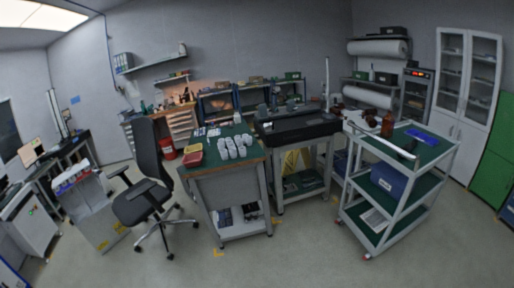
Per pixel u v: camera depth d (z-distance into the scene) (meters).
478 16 0.755
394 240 0.984
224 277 1.080
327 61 1.180
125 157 2.899
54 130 1.855
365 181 1.157
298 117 1.425
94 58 1.975
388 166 1.071
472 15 0.832
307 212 1.604
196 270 1.124
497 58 0.632
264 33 2.771
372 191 1.056
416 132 1.022
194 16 2.318
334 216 1.511
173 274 1.071
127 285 0.896
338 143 2.759
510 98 0.608
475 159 1.161
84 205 1.119
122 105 2.521
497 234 0.644
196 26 2.406
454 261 0.736
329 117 1.310
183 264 1.164
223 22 2.504
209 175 0.998
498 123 0.812
